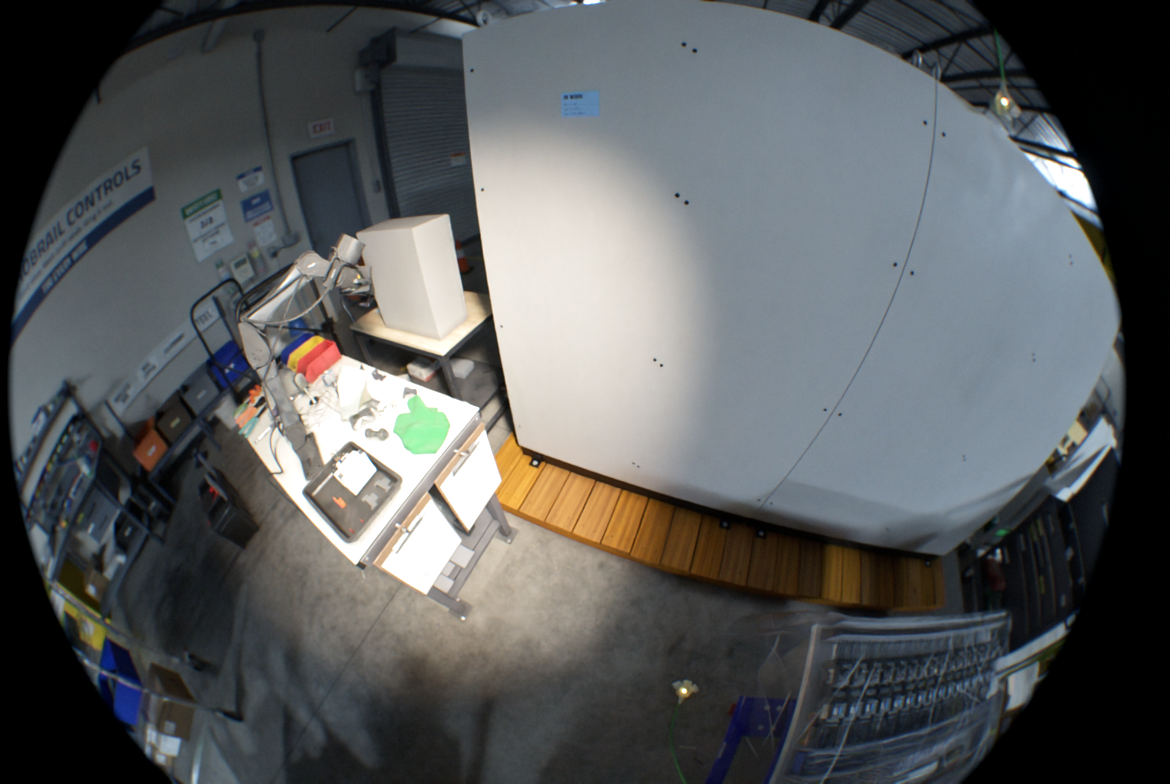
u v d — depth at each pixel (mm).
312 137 2011
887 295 525
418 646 1034
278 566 1186
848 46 212
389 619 1111
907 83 179
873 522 950
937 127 195
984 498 526
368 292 786
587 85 544
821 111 364
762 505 1193
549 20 436
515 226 885
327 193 2661
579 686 940
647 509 1453
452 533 874
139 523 737
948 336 454
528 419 1480
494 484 1065
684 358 938
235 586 996
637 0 344
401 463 774
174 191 912
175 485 1382
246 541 1233
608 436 1318
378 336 1442
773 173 517
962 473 579
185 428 1411
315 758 428
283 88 1376
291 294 557
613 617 1172
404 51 2042
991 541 656
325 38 1344
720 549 1261
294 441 687
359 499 680
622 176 677
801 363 765
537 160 724
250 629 840
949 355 474
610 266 853
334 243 3034
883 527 935
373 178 3029
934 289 428
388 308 1369
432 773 563
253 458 1747
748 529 1317
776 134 455
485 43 514
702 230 683
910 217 382
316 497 670
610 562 1373
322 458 772
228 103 940
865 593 913
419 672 940
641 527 1385
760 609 1101
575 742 742
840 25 879
